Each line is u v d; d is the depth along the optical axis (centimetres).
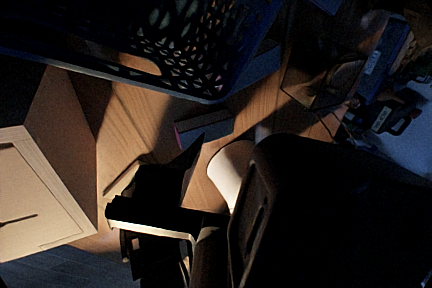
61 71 18.0
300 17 27.1
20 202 12.6
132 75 12.8
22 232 14.4
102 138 26.6
